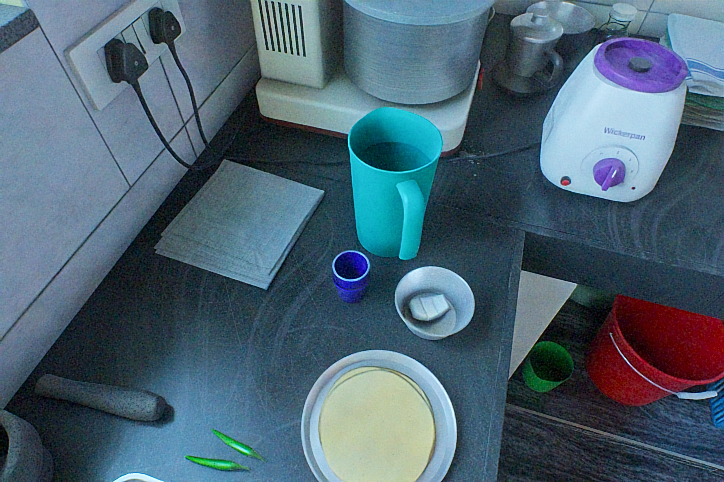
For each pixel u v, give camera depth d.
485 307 0.674
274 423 0.571
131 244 0.740
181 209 0.786
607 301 1.421
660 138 0.707
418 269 0.655
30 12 0.484
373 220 0.654
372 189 0.601
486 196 0.811
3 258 0.527
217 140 0.897
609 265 0.767
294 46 0.801
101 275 0.690
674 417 1.327
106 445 0.553
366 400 0.581
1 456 0.520
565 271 0.812
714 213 0.791
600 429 1.306
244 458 0.546
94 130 0.611
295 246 0.740
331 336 0.644
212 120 0.882
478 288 0.694
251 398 0.590
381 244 0.697
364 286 0.638
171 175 0.799
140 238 0.747
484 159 0.870
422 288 0.679
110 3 0.586
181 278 0.701
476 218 0.779
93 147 0.616
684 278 0.738
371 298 0.682
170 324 0.653
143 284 0.693
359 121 0.623
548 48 0.906
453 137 0.819
